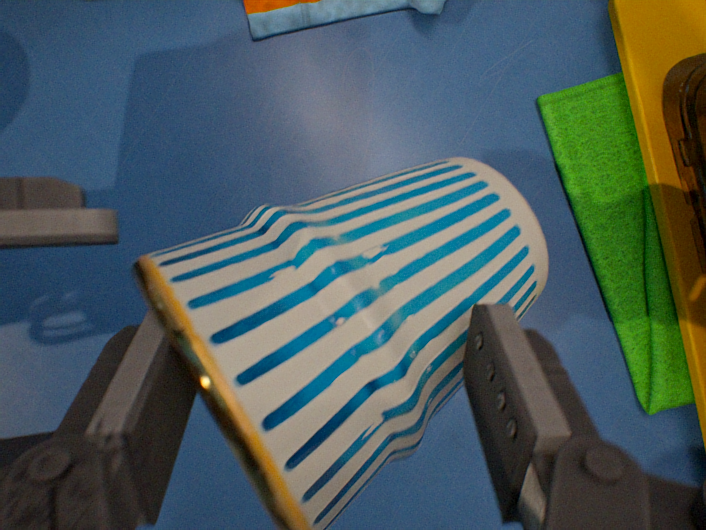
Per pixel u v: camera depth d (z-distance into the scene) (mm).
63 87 360
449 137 371
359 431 104
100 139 358
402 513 349
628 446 360
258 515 345
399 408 108
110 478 76
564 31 381
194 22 368
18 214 103
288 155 364
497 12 380
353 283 105
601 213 366
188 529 342
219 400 91
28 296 348
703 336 340
